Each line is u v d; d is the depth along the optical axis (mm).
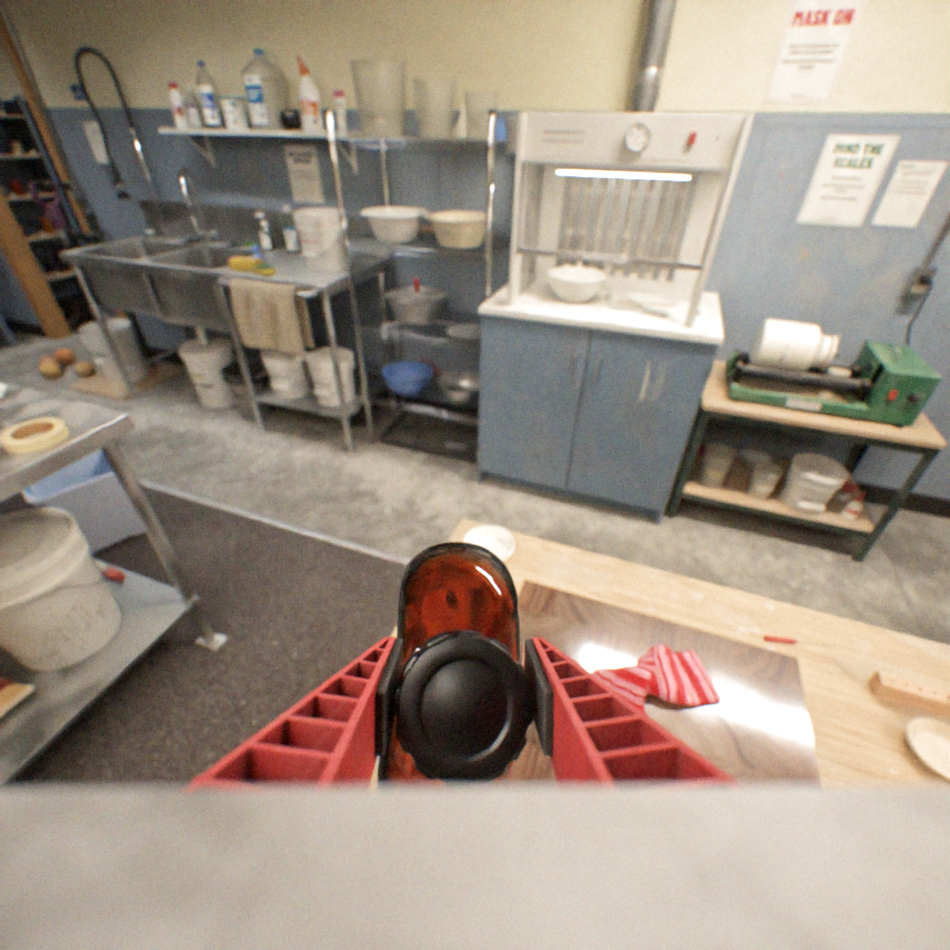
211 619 1777
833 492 1989
